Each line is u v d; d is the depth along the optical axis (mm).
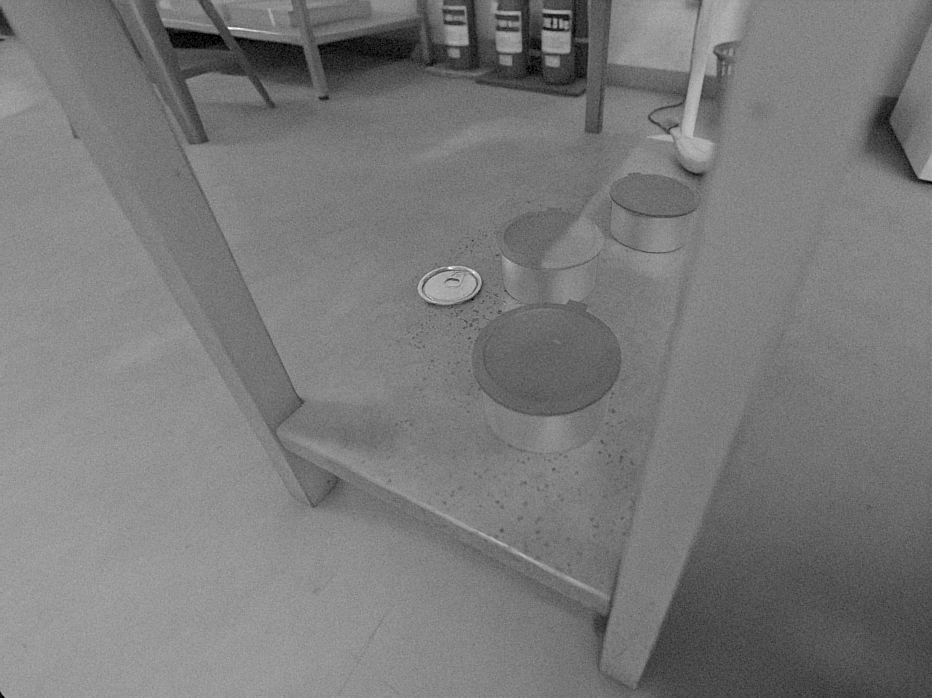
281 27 1764
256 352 386
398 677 388
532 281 548
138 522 486
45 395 615
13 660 388
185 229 312
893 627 425
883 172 1298
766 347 156
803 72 111
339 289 813
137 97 271
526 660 399
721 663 401
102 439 564
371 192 1122
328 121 1545
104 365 659
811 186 123
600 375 399
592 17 959
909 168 1326
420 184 1164
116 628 412
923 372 683
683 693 384
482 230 718
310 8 1799
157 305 767
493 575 452
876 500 523
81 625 413
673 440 200
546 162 1296
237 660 396
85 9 242
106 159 277
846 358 703
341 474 409
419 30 2251
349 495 513
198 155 1286
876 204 1133
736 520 501
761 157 125
